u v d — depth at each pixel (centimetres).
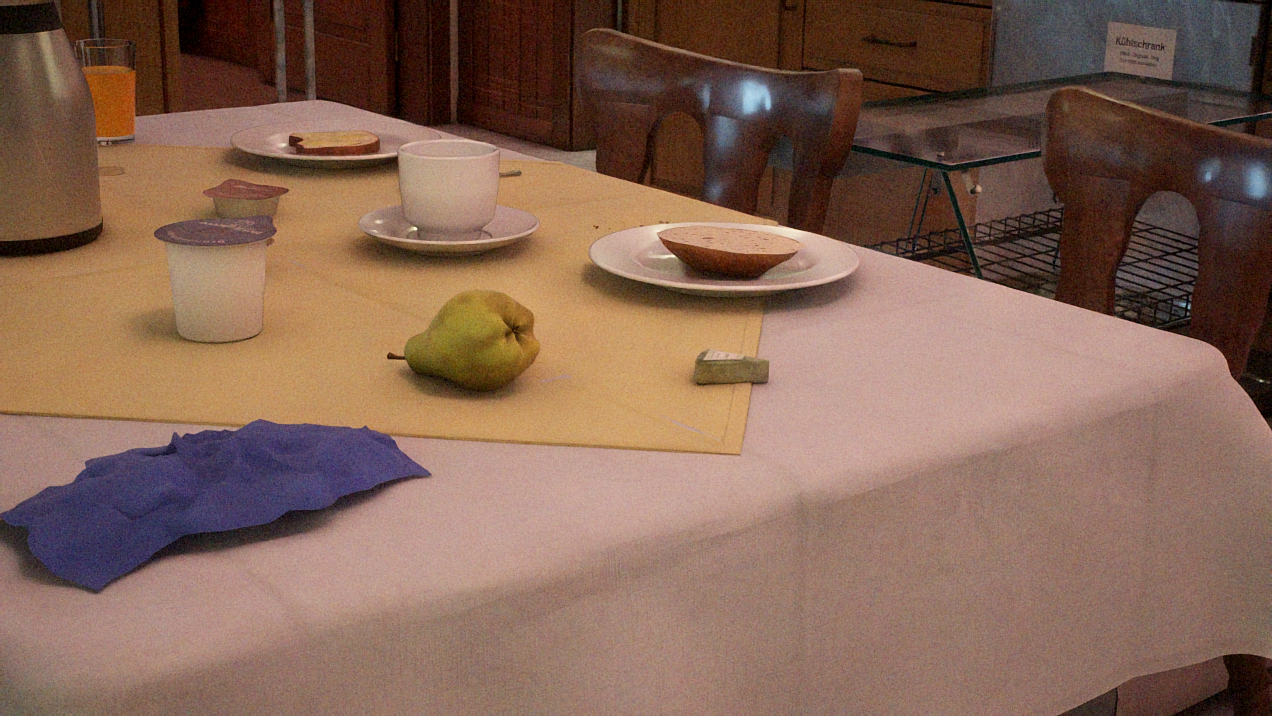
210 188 154.5
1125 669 121.9
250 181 167.6
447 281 135.4
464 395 110.1
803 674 101.5
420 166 140.0
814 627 101.4
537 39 590.6
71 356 115.8
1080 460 114.0
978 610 110.2
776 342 122.6
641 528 92.5
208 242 116.6
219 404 107.5
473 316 108.2
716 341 122.1
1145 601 121.6
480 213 142.1
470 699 87.1
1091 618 117.9
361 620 82.7
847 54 399.3
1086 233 186.0
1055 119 186.3
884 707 107.4
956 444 106.5
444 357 109.0
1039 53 356.2
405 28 624.8
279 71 472.1
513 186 168.1
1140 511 119.3
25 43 136.6
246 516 88.2
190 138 187.7
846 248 139.4
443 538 89.3
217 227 120.5
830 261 136.4
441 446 101.7
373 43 633.8
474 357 108.3
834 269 133.6
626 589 92.1
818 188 198.6
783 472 99.2
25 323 122.5
